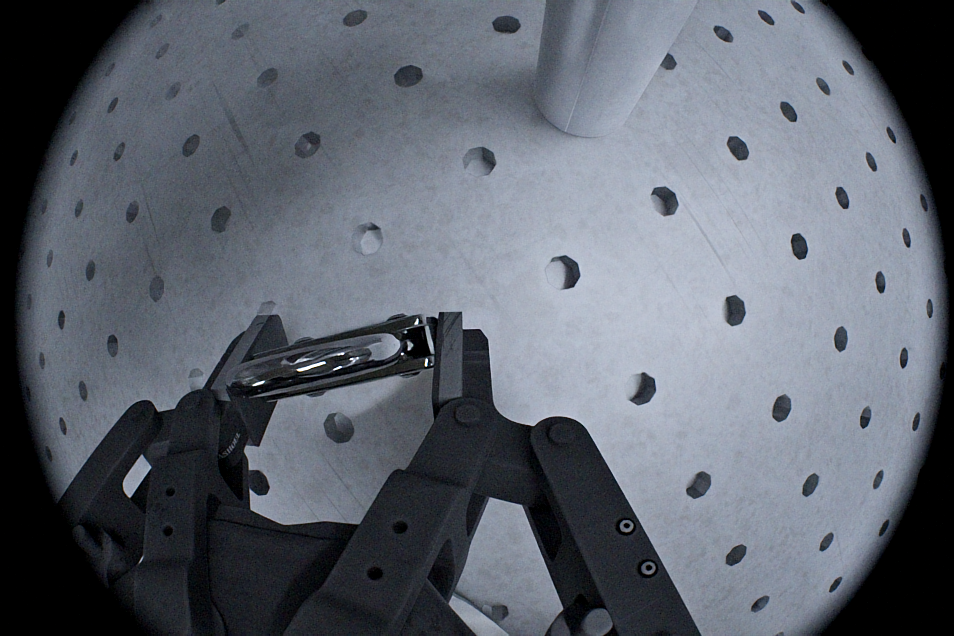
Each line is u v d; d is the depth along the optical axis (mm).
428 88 152
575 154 149
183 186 155
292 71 155
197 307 153
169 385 153
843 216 144
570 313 148
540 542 80
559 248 149
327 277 151
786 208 145
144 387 154
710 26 149
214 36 158
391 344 81
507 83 151
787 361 144
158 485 56
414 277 150
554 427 79
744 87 147
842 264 143
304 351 68
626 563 55
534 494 82
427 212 150
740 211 146
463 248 150
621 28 80
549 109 141
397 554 53
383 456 149
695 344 146
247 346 104
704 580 142
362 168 152
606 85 109
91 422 155
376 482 149
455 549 69
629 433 146
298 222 152
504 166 150
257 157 154
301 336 151
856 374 142
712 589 142
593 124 137
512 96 151
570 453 76
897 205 142
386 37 153
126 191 157
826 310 143
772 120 146
